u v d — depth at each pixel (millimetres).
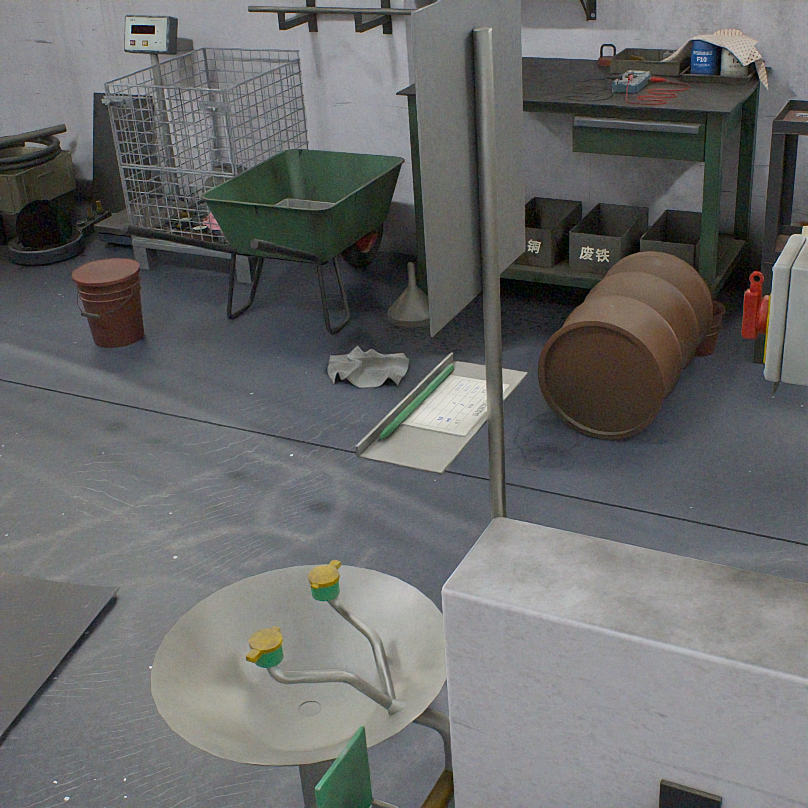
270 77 5213
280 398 3903
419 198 4403
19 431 3815
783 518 3105
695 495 3230
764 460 3366
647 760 954
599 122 3921
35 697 2669
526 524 1045
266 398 3909
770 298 1374
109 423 3824
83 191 6035
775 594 935
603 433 3524
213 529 3235
